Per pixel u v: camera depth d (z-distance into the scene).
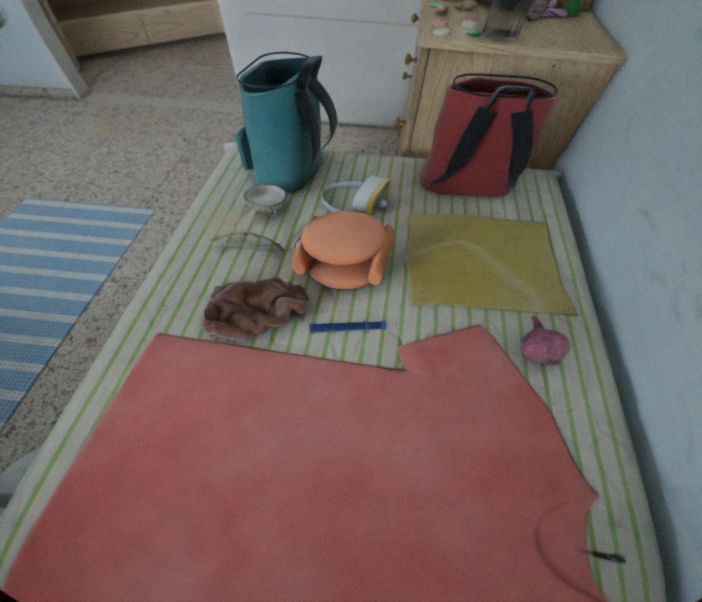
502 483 0.545
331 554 0.484
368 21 1.548
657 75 0.738
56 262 1.364
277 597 0.455
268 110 0.724
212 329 0.647
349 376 0.638
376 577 0.471
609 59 0.849
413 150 1.153
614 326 0.757
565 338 0.633
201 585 0.459
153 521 0.498
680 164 0.648
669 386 0.598
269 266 0.784
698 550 0.492
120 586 0.453
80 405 0.593
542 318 0.732
